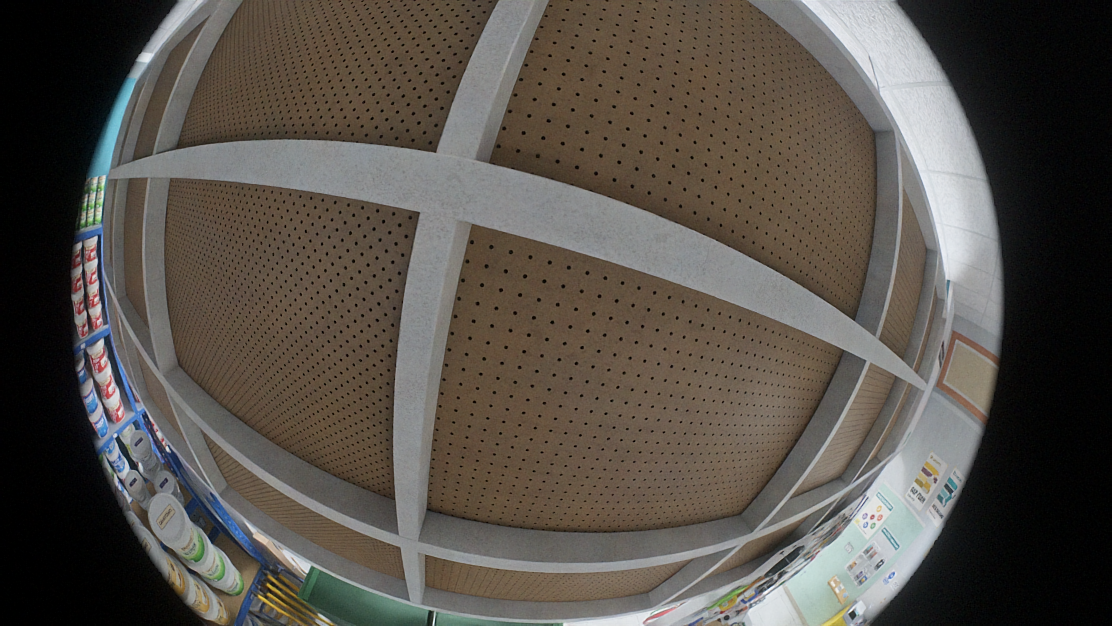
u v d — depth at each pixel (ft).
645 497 1.595
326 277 1.146
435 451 1.406
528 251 1.167
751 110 1.016
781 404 1.485
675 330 1.283
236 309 1.150
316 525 1.703
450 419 1.351
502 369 1.290
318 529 1.725
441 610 1.756
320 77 0.883
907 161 0.781
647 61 0.964
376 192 0.811
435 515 1.530
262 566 1.813
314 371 1.264
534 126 1.040
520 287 1.201
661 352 1.308
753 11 0.804
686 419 1.428
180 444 1.423
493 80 0.746
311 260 1.121
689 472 1.561
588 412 1.371
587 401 1.354
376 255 1.138
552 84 0.993
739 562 2.430
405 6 0.817
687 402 1.397
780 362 1.388
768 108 1.007
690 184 1.117
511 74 0.850
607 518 1.634
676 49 0.939
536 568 1.384
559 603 2.142
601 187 1.113
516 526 1.613
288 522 1.751
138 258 0.877
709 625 3.053
